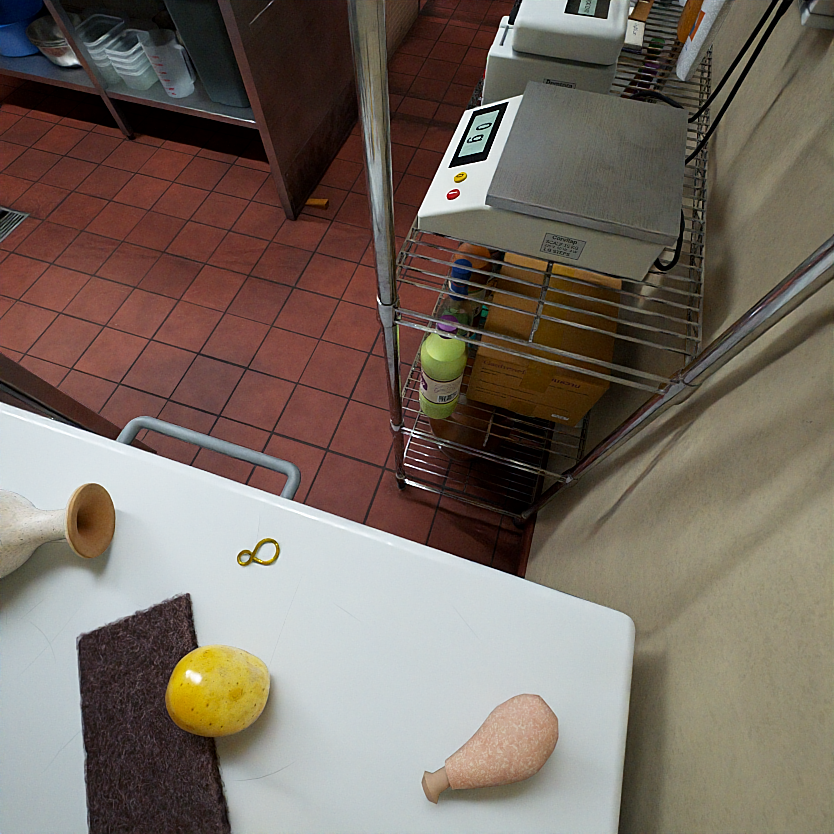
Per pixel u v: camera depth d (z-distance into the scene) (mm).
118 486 457
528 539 1165
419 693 377
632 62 1131
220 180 1943
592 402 769
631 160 516
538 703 346
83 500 397
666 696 414
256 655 389
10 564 383
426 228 559
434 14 2615
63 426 490
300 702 374
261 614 404
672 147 527
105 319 1600
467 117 631
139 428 519
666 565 481
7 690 376
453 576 419
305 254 1749
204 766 341
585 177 502
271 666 385
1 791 346
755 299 462
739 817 298
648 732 425
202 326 1589
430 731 365
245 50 1275
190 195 1899
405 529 1271
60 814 340
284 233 1800
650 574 509
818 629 282
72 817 340
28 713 369
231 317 1608
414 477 1341
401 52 2426
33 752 357
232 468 1350
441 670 385
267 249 1760
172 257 1737
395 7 2277
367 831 337
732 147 634
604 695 377
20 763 354
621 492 664
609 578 616
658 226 467
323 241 1781
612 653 391
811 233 404
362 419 1427
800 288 340
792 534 324
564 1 599
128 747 347
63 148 2036
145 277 1690
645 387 510
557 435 1235
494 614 405
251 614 404
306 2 1484
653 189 493
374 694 377
